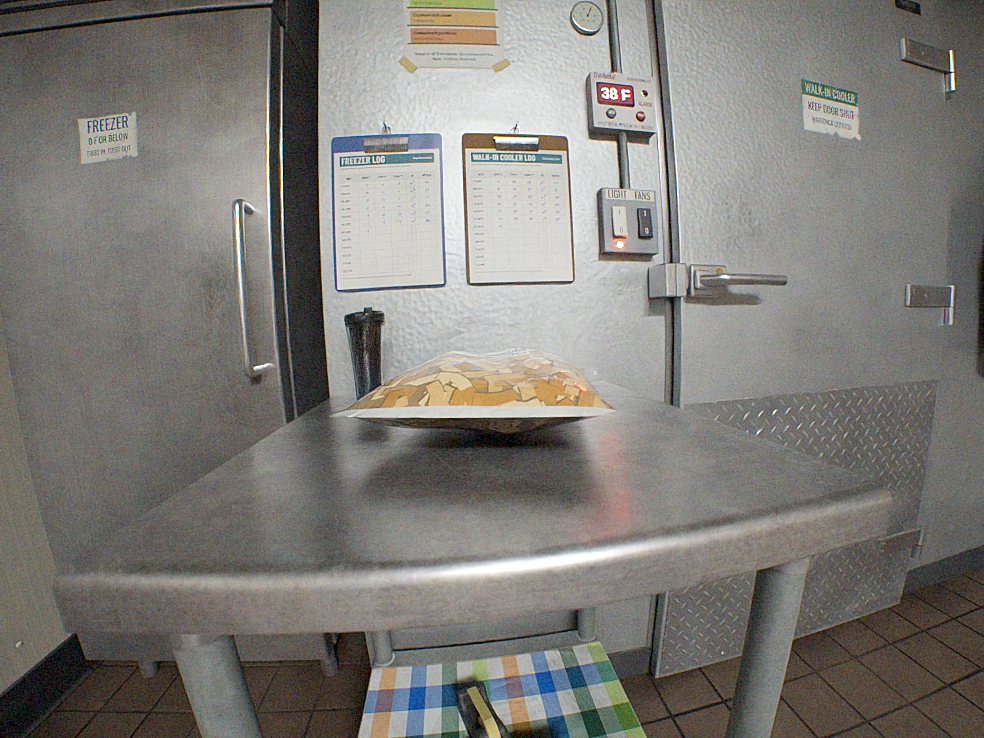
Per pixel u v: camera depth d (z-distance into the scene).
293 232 0.853
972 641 0.860
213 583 0.186
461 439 0.442
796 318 0.842
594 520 0.243
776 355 0.846
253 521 0.247
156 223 0.702
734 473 0.297
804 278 0.833
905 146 0.833
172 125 0.681
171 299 0.725
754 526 0.225
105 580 0.179
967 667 0.790
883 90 0.806
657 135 0.789
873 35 0.785
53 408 0.713
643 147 0.792
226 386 0.762
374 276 0.749
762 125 0.775
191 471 0.772
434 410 0.344
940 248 0.886
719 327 0.817
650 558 0.215
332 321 0.758
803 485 0.260
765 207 0.799
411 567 0.203
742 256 0.805
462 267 0.777
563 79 0.753
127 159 0.677
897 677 0.809
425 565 0.204
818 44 0.769
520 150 0.752
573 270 0.798
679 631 0.906
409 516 0.259
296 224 0.870
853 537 0.238
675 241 0.796
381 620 0.199
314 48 0.942
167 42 0.657
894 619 0.994
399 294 0.768
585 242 0.802
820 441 0.892
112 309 0.709
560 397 0.343
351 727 0.828
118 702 0.828
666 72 0.740
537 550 0.214
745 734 0.308
